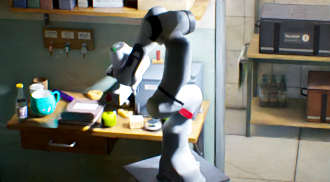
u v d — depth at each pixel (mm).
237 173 5234
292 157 5418
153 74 3978
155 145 4368
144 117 4020
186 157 3421
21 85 3947
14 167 4605
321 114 5563
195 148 4097
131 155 4422
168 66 3252
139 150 4400
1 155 4591
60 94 4239
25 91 4396
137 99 3998
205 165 3564
